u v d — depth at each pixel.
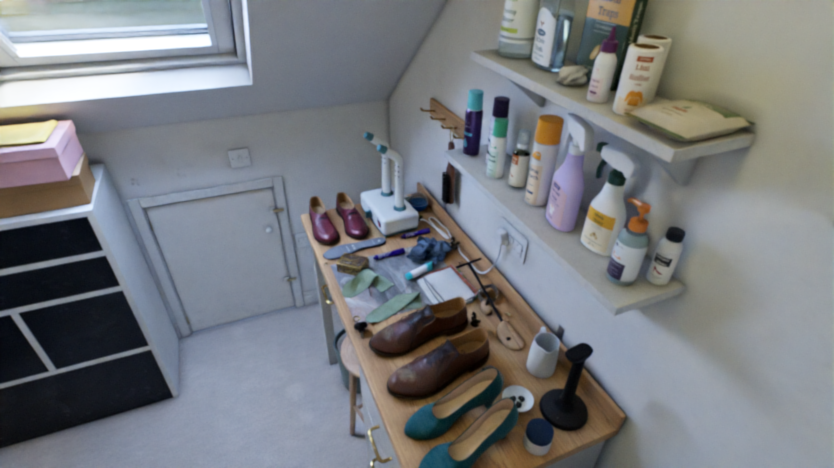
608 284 0.876
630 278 0.858
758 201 0.724
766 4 0.655
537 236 1.003
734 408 0.844
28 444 1.959
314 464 1.920
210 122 1.947
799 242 0.683
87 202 1.592
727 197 0.769
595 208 0.920
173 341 2.318
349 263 1.559
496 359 1.288
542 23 0.925
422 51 1.739
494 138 1.157
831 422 0.697
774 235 0.713
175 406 2.124
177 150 1.955
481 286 1.416
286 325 2.554
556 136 1.003
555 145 1.016
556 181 0.990
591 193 1.065
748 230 0.748
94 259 1.664
